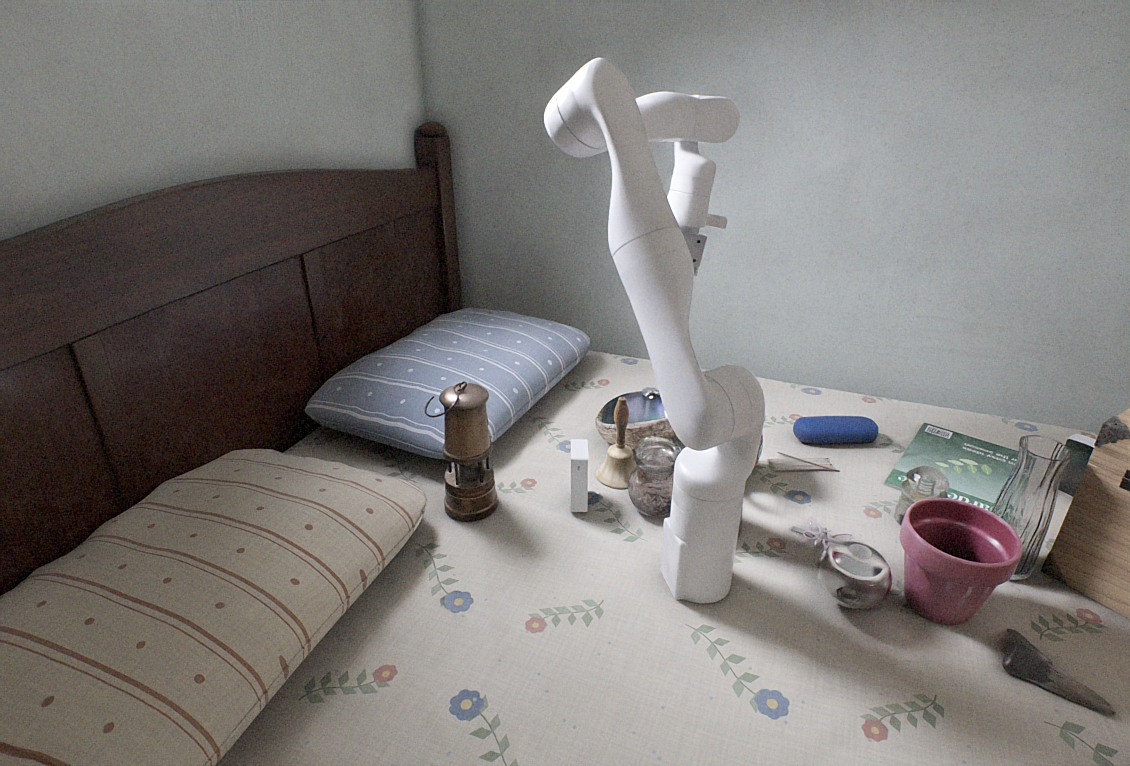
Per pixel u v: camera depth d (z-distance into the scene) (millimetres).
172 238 1012
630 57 1449
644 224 804
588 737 744
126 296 956
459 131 1666
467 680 801
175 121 1048
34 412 870
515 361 1344
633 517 1074
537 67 1530
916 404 1432
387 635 860
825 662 830
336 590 824
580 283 1715
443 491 1133
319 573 820
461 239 1792
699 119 1026
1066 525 923
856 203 1406
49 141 877
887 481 1163
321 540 856
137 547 810
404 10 1535
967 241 1358
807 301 1526
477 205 1732
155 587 741
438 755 717
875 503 1117
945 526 926
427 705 770
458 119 1653
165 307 1036
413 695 783
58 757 597
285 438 1334
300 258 1291
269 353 1257
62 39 873
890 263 1430
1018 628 870
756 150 1434
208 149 1116
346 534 880
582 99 826
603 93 817
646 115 960
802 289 1519
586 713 770
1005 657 808
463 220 1766
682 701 785
